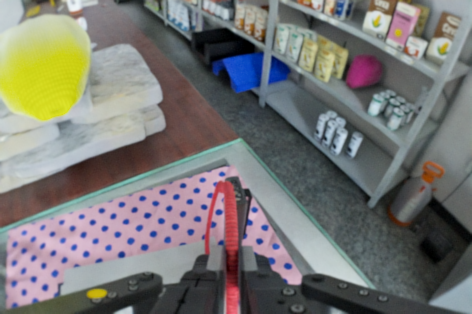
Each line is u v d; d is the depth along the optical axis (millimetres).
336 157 1697
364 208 1545
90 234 358
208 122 556
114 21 1027
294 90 2244
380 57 1555
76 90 344
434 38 984
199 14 2578
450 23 901
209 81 2460
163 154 484
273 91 2207
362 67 1452
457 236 1406
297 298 65
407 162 1645
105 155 473
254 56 2236
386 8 1044
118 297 70
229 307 128
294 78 2346
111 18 1061
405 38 1029
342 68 1573
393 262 1295
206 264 116
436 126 1346
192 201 415
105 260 333
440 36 960
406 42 1046
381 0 1047
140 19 3789
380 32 1123
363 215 1509
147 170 456
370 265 1284
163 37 3228
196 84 2411
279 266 348
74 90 340
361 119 1874
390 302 67
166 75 689
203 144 508
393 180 1582
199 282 86
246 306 91
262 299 65
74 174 435
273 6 1650
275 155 1820
